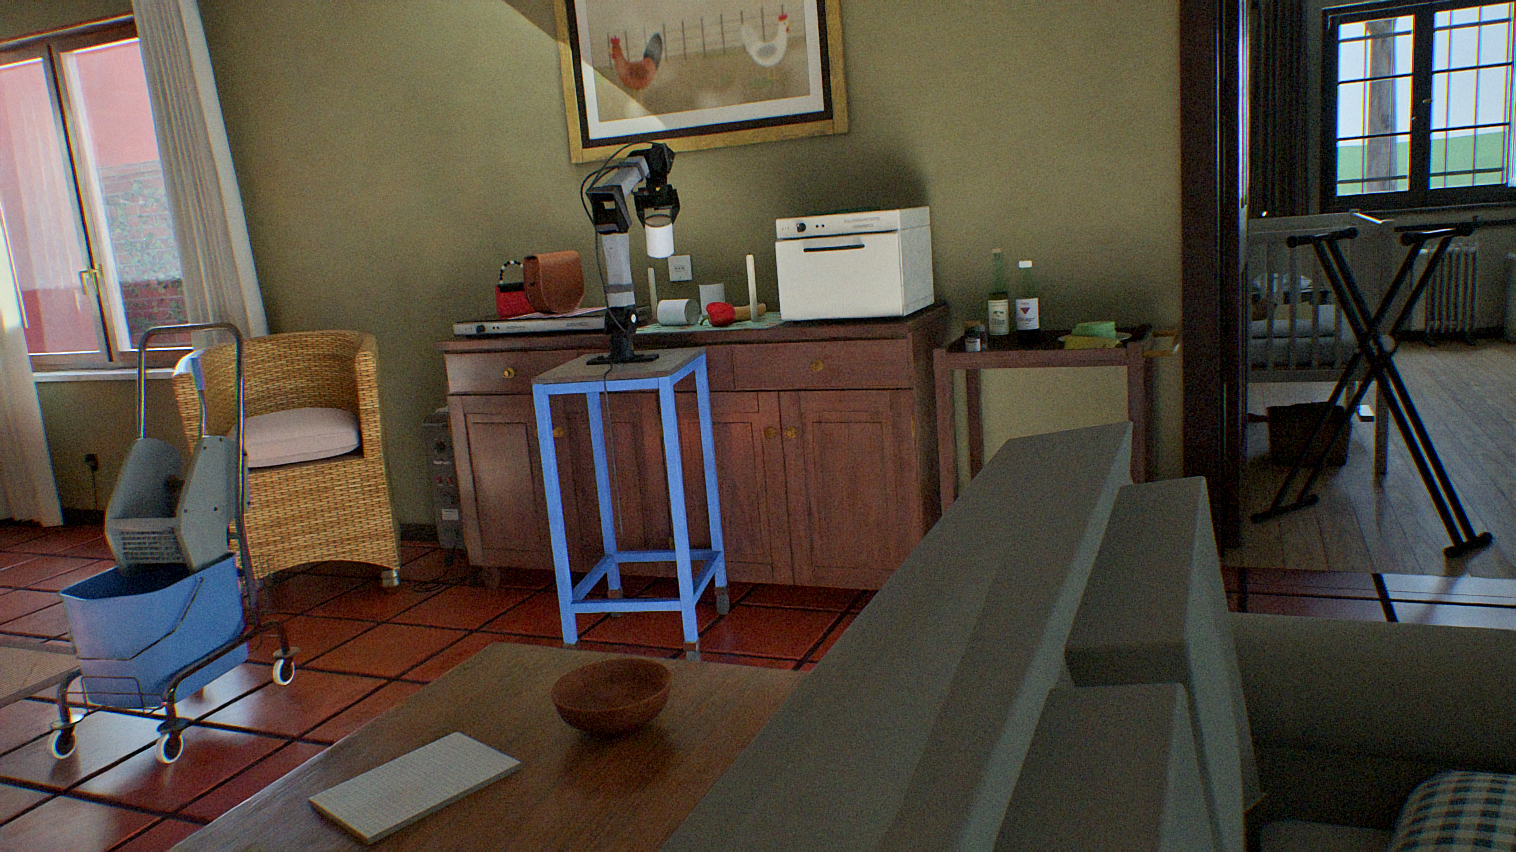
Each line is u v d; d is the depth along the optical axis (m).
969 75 3.229
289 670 3.080
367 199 4.192
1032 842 0.601
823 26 3.353
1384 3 6.933
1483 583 3.070
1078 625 0.898
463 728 1.016
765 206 3.565
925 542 1.094
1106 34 3.062
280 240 4.407
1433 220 7.009
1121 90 3.077
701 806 0.642
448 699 1.083
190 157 4.297
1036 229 3.246
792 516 3.213
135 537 2.912
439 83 3.956
